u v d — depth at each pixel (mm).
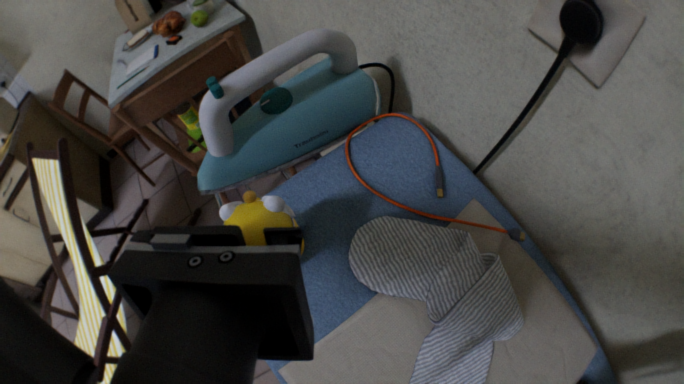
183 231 112
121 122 1017
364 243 267
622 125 116
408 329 230
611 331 180
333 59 292
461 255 237
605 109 127
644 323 119
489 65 221
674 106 58
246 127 283
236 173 315
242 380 76
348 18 375
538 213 267
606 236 173
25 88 660
